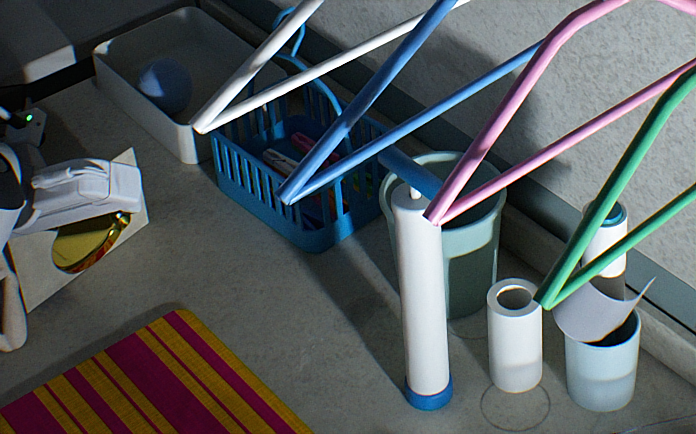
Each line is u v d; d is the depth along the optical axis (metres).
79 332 1.509
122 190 1.324
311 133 1.764
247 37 1.905
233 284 1.562
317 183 0.913
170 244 1.620
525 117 1.503
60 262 1.395
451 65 1.577
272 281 1.564
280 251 1.604
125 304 1.542
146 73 1.784
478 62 1.533
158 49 1.927
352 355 1.468
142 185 1.711
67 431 1.393
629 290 1.461
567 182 1.488
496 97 1.532
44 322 1.524
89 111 1.840
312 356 1.469
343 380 1.440
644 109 1.345
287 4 1.825
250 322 1.513
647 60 1.314
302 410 1.409
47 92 1.965
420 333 1.354
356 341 1.484
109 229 1.384
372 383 1.435
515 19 1.451
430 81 1.625
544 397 1.411
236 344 1.487
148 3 1.999
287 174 1.693
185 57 1.931
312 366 1.457
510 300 1.412
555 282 0.809
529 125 1.503
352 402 1.415
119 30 1.959
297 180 0.897
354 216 1.611
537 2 1.412
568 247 0.814
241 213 1.661
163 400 1.422
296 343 1.485
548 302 0.809
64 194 1.301
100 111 1.840
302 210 1.625
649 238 1.414
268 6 1.868
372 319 1.510
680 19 1.258
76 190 1.296
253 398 1.420
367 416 1.399
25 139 1.352
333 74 1.799
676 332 1.410
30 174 1.342
